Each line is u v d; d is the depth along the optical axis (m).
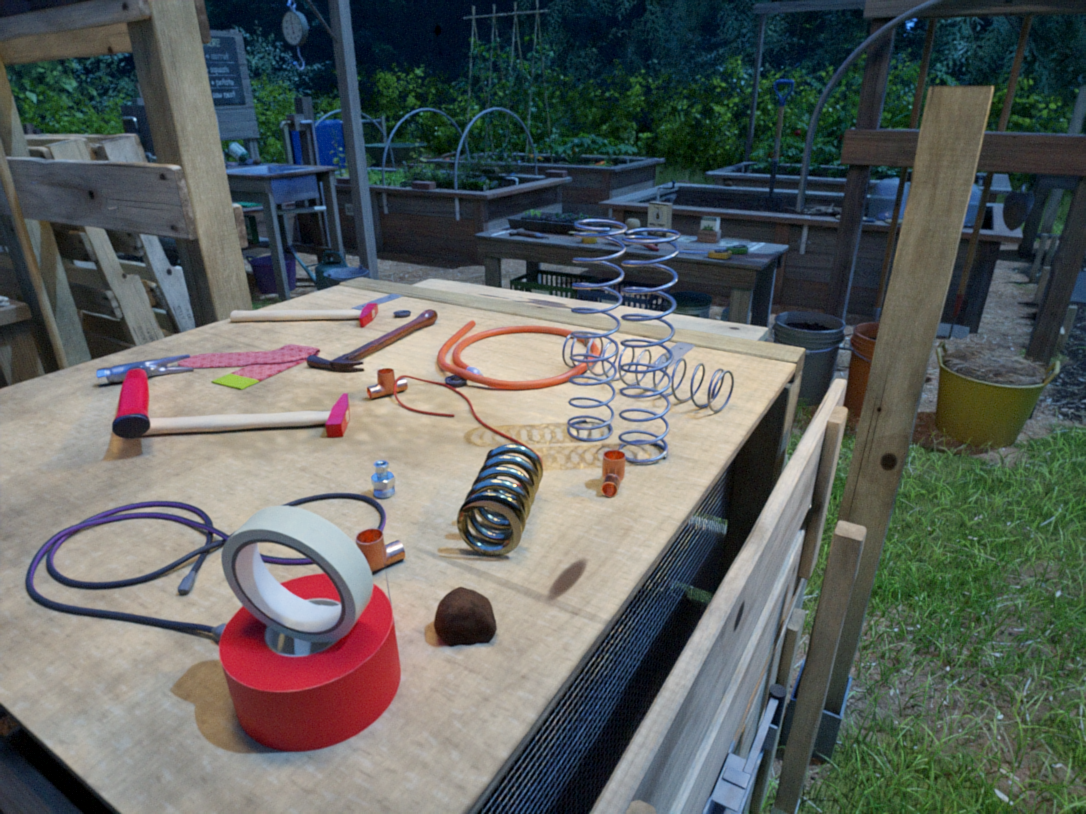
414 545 0.636
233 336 1.203
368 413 0.902
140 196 1.332
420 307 1.352
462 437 0.836
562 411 0.901
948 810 1.247
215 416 0.853
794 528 0.888
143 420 0.783
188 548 0.634
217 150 1.305
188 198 1.281
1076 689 1.595
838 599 0.955
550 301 1.506
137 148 1.843
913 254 1.105
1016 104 8.916
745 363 1.053
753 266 2.937
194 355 1.105
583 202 7.597
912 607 1.788
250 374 1.025
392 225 6.105
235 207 1.366
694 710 0.559
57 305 1.841
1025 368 2.659
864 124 2.846
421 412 0.897
